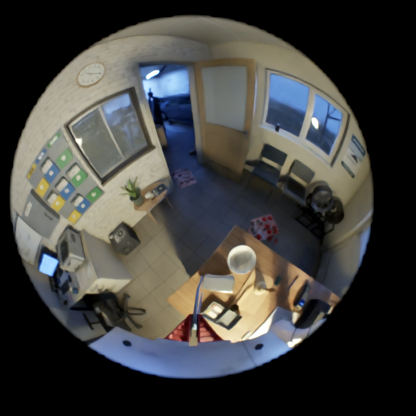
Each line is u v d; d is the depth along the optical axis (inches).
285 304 10.25
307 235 46.53
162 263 53.21
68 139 18.38
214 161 82.55
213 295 16.23
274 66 15.14
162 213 72.37
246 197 72.28
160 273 49.79
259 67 21.64
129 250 54.77
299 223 53.33
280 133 45.47
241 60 18.00
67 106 10.30
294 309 7.92
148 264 53.03
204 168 94.14
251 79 24.37
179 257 54.73
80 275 22.77
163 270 50.78
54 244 22.09
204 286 15.59
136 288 43.95
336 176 24.67
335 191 28.44
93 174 34.37
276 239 51.12
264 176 56.94
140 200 51.63
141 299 39.89
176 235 62.54
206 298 15.99
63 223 27.17
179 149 118.74
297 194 46.29
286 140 44.96
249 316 11.46
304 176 45.03
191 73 38.11
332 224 32.27
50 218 17.87
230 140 59.70
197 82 40.90
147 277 48.37
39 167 10.34
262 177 57.26
